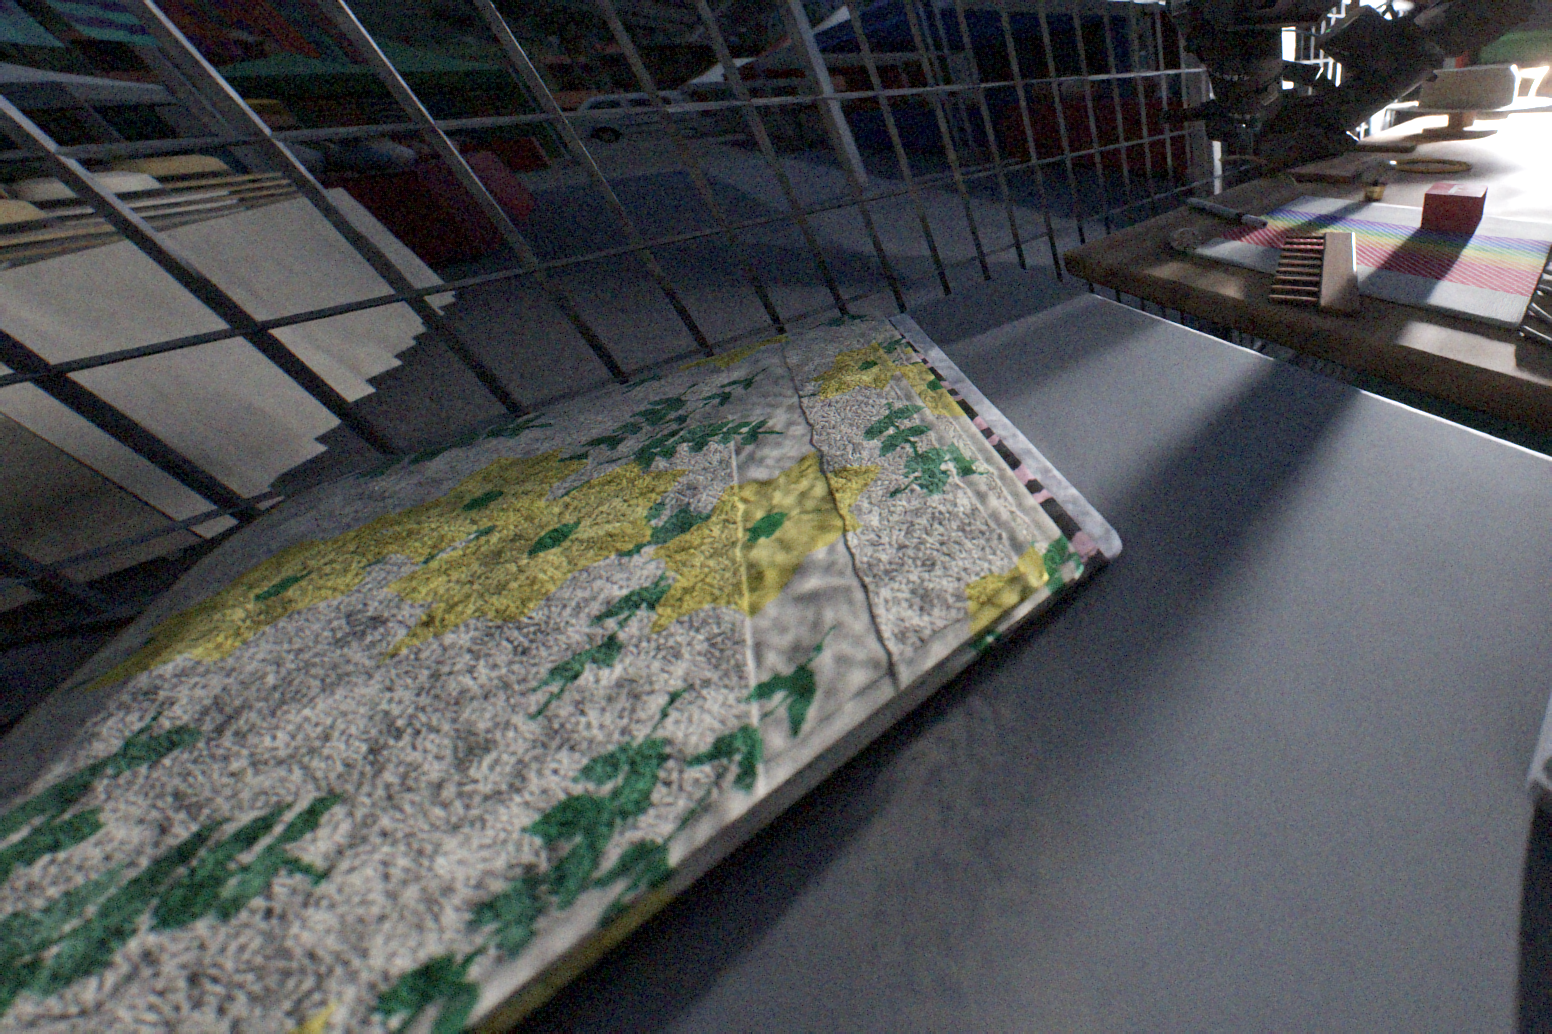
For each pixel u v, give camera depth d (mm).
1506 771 120
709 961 102
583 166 313
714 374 296
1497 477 202
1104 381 288
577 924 96
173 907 103
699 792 114
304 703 139
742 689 133
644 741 124
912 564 165
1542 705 131
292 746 129
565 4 5840
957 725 137
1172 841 113
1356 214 556
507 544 186
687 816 110
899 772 128
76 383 220
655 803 112
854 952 102
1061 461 229
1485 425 870
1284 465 217
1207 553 180
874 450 221
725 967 101
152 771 126
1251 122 423
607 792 115
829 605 154
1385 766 122
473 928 97
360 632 158
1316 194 662
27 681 169
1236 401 261
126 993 93
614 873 103
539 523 195
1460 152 861
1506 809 114
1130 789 122
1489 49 1459
